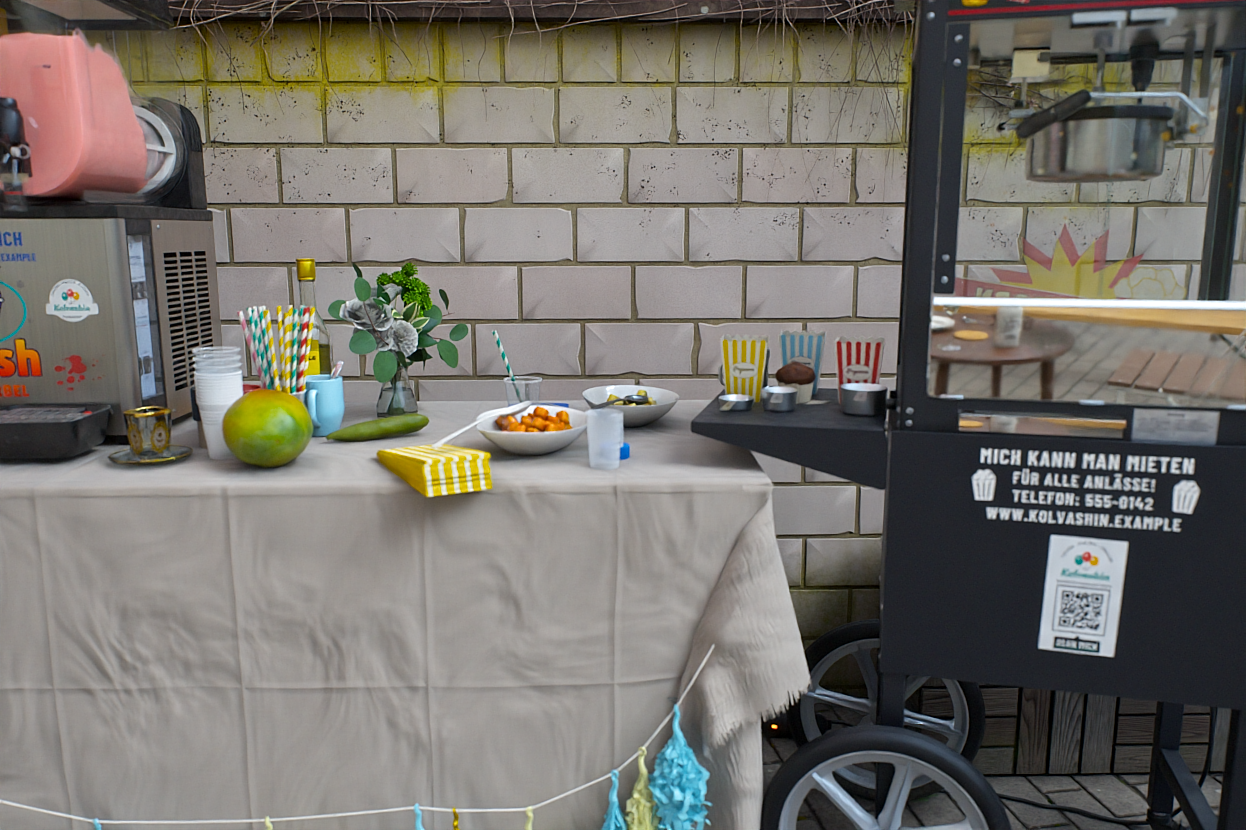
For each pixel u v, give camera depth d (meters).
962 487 1.378
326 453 1.585
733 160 2.099
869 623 1.845
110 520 1.390
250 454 1.432
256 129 2.064
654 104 2.074
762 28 2.051
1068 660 1.384
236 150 2.072
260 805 1.480
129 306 1.602
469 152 2.083
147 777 1.471
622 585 1.428
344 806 1.485
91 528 1.392
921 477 1.390
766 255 2.138
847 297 2.159
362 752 1.468
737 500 1.405
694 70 2.063
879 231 2.134
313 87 2.052
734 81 2.072
